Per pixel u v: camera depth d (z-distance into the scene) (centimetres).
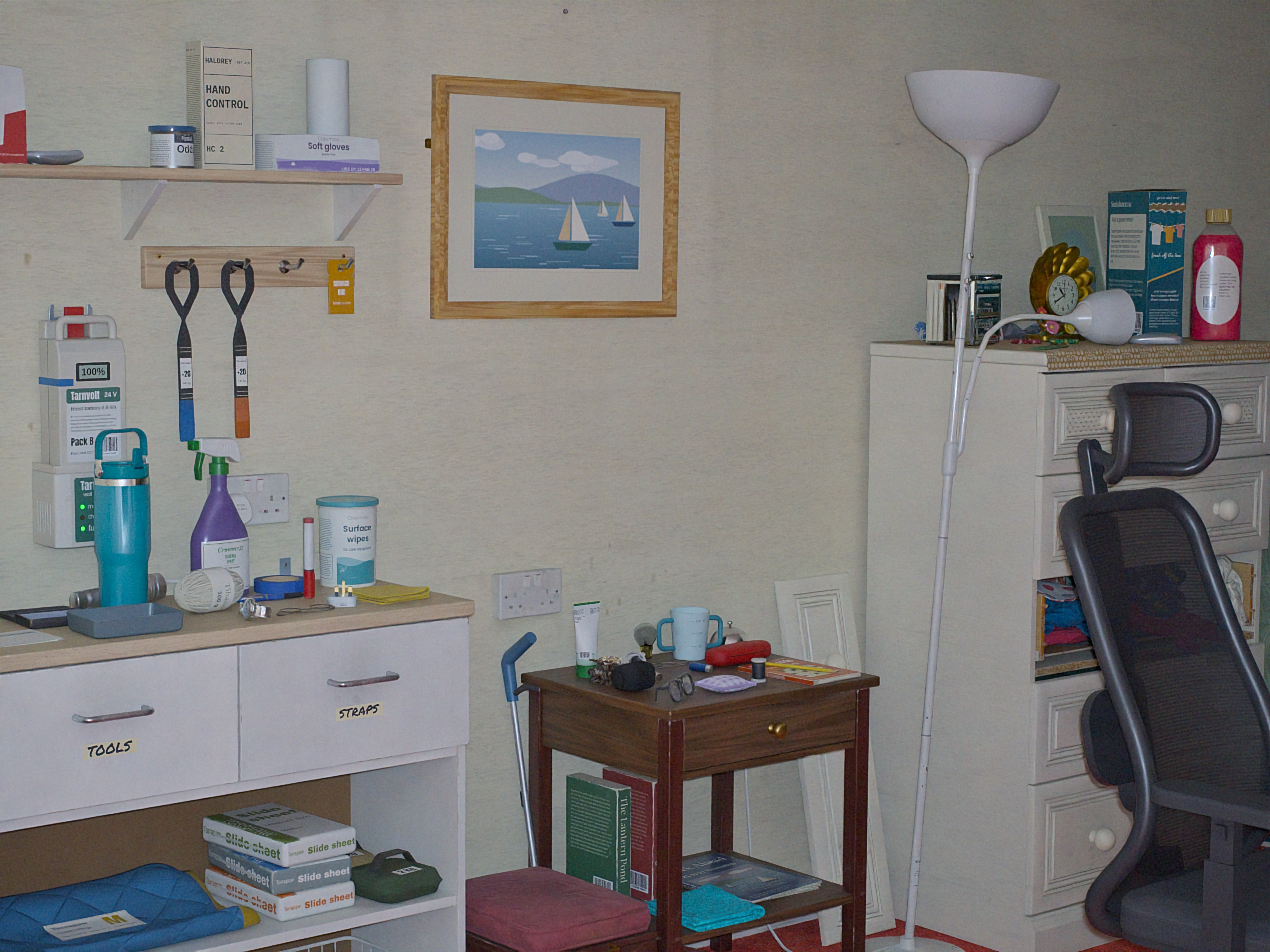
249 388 401.3
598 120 443.9
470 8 423.8
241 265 391.3
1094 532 374.4
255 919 373.5
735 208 469.0
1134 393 375.9
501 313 431.5
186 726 356.0
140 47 382.9
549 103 436.1
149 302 387.8
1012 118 452.0
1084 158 535.8
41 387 374.7
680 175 459.0
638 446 458.1
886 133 494.4
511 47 430.4
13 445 374.7
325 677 371.2
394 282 418.4
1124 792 379.5
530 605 440.3
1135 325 500.9
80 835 384.7
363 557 400.9
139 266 386.1
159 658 352.0
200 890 380.2
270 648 364.3
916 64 498.3
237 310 393.0
